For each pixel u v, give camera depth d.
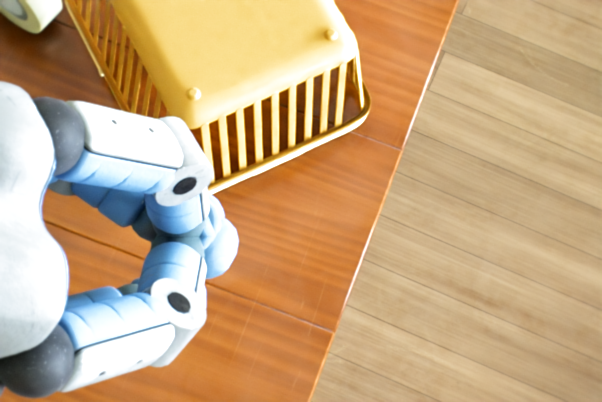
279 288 0.668
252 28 0.635
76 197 0.679
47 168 0.320
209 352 0.651
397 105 0.717
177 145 0.366
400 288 1.450
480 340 1.433
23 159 0.313
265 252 0.676
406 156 1.516
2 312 0.304
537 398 1.412
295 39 0.635
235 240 0.419
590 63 1.588
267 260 0.674
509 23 1.602
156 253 0.395
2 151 0.310
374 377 1.406
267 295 0.666
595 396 1.419
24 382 0.327
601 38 1.604
